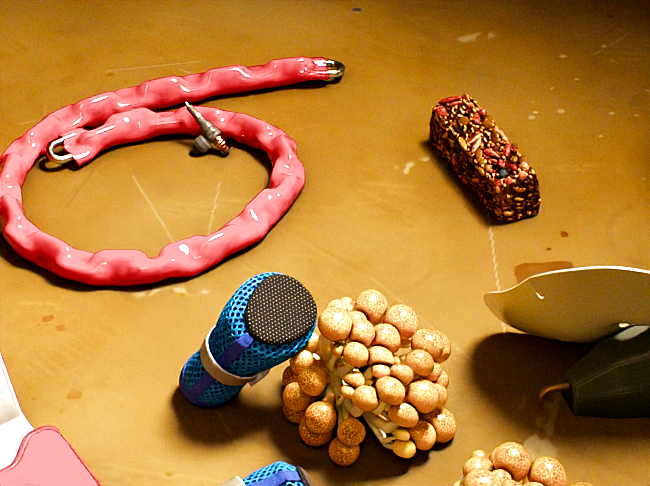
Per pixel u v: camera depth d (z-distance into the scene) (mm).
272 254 1227
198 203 1278
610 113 1354
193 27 1480
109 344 1156
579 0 1493
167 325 1169
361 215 1260
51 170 1318
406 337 1061
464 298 1181
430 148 1325
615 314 1052
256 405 1104
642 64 1409
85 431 1090
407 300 1181
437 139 1314
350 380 1031
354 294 1188
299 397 1059
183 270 1198
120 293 1198
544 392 1082
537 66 1412
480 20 1473
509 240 1231
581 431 1076
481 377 1118
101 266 1194
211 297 1191
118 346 1154
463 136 1276
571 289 1040
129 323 1172
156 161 1323
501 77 1401
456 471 1052
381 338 1044
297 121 1360
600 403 1076
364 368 1085
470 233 1239
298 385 1063
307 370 1046
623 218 1247
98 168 1318
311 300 1066
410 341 1079
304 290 1067
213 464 1063
